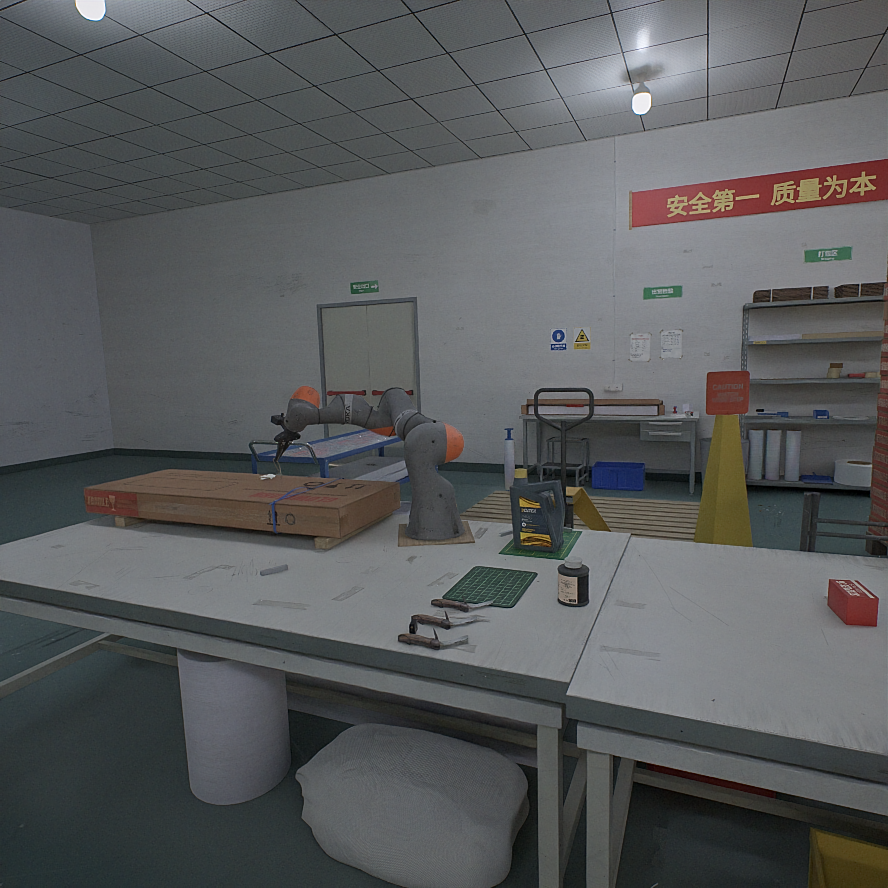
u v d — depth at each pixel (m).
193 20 4.035
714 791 1.749
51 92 5.013
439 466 7.807
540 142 6.548
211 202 8.539
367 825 1.683
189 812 1.957
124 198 8.203
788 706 1.201
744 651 1.426
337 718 2.427
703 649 1.441
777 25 4.335
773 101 5.659
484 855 1.593
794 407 6.147
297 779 1.968
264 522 2.427
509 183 6.955
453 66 4.786
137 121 5.656
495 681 1.386
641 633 1.533
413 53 4.562
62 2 3.793
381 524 2.630
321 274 8.097
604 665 1.382
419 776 1.768
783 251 5.996
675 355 6.516
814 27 4.370
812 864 1.520
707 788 1.761
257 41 4.327
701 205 6.210
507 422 7.365
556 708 1.353
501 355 7.277
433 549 2.263
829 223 5.816
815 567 1.954
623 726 1.229
